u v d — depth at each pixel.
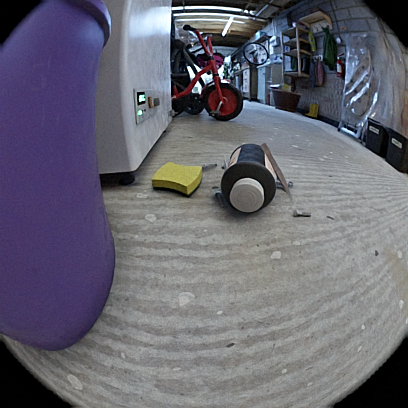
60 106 0.064
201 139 0.646
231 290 0.170
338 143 0.796
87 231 0.119
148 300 0.157
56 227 0.077
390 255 0.144
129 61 0.217
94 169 0.141
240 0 1.455
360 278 0.140
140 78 0.289
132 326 0.127
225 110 0.959
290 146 0.613
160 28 0.357
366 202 0.291
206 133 0.726
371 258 0.160
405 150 0.431
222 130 0.779
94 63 0.090
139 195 0.331
